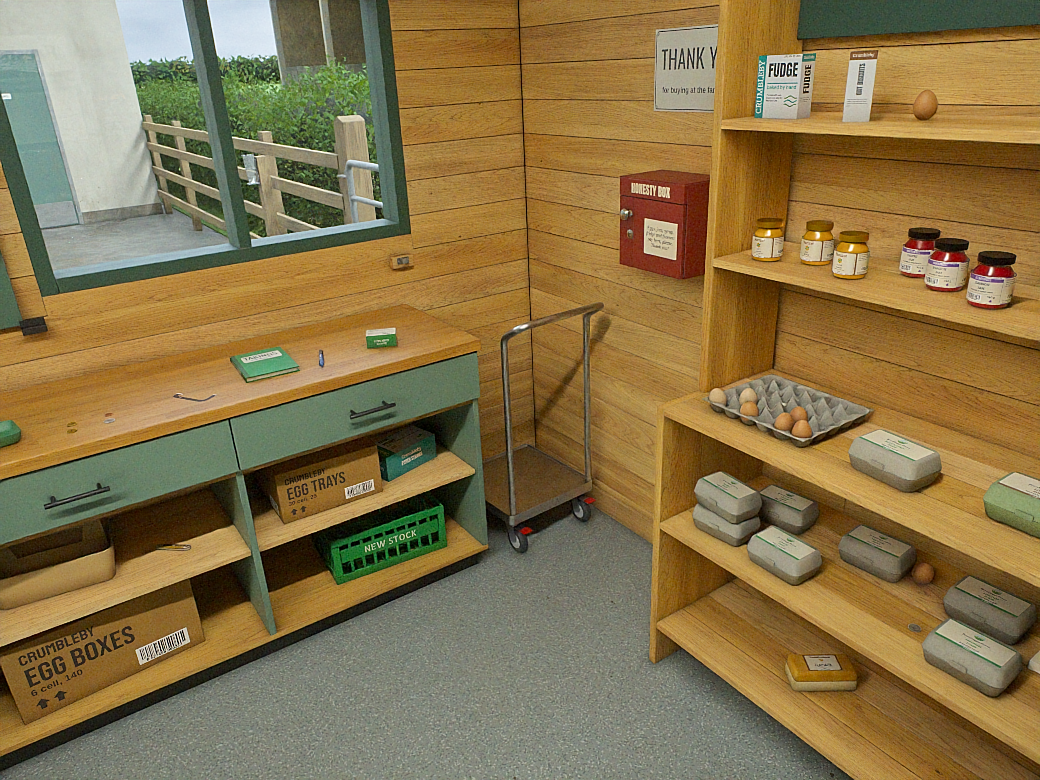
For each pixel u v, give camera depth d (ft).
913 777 5.577
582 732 6.723
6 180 6.602
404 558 8.576
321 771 6.474
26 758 6.719
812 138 6.157
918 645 5.256
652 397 8.630
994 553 4.351
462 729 6.815
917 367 5.921
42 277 6.969
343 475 7.786
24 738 6.515
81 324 7.261
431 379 7.624
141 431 6.163
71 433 6.122
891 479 5.017
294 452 7.022
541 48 8.653
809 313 6.609
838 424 5.788
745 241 6.282
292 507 7.591
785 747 6.480
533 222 9.663
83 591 6.750
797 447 5.618
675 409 6.319
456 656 7.661
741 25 5.533
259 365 7.220
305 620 7.753
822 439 5.715
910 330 5.890
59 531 6.779
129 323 7.495
